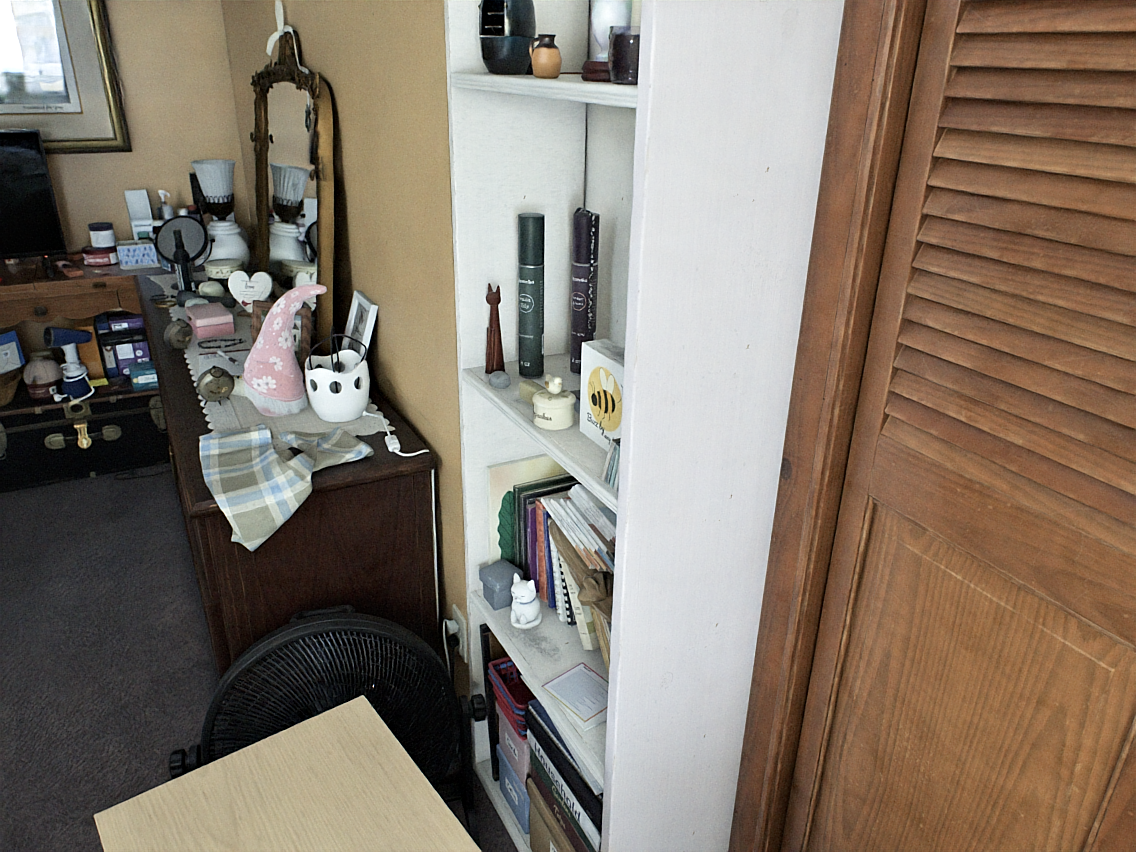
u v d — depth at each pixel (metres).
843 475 1.123
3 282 2.871
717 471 1.111
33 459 3.101
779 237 1.012
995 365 0.898
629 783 1.271
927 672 1.053
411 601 1.833
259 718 1.521
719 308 1.009
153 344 2.305
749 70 0.905
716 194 0.945
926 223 0.947
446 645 1.967
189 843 1.069
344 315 2.298
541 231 1.389
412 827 1.098
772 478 1.169
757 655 1.290
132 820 1.099
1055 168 0.800
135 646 2.325
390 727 1.580
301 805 1.126
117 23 3.086
